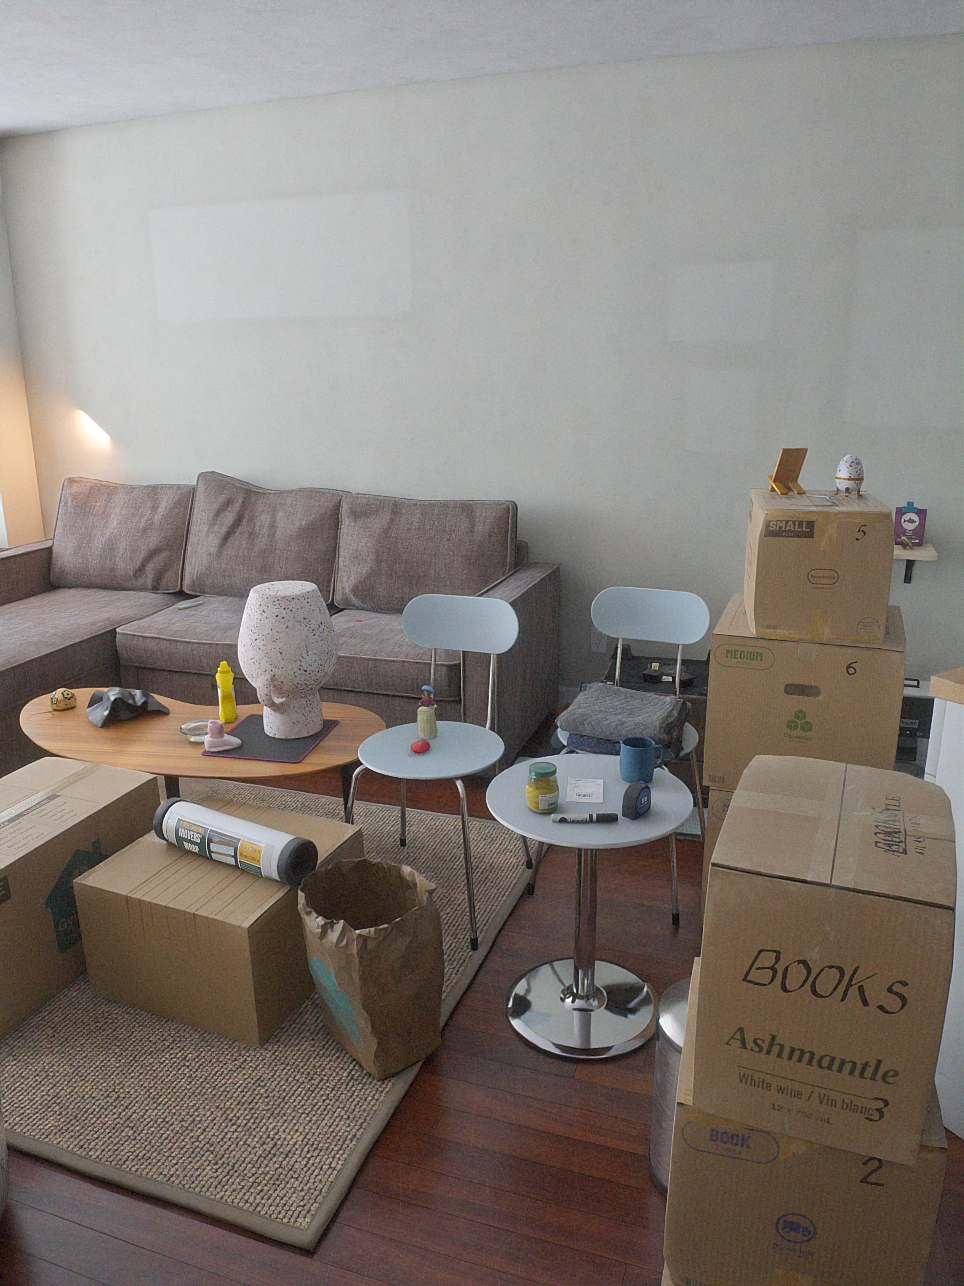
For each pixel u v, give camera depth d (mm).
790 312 3496
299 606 2736
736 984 1044
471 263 3830
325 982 1995
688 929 2587
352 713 3074
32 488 4823
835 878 984
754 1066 1062
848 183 3317
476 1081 2037
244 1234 1664
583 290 3717
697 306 3596
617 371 3759
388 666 3466
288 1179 1767
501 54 3359
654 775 2206
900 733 3504
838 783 1208
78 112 3990
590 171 3588
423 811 3257
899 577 3622
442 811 3296
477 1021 2229
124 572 4349
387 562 3895
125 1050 2113
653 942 2530
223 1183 1751
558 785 2031
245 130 3984
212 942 2086
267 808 2583
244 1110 1940
